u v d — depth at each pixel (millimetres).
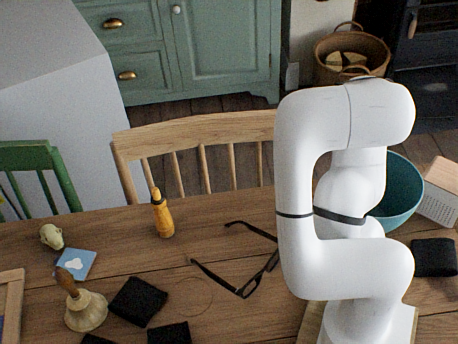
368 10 2586
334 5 2164
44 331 892
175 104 2443
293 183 588
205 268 917
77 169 1462
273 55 2191
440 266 913
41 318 909
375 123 576
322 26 2237
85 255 986
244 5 1988
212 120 1048
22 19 1377
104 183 1557
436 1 2492
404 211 969
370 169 693
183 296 925
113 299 899
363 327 713
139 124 2361
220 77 2242
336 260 614
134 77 2158
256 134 1088
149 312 891
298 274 612
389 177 1006
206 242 1000
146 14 1960
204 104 2433
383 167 708
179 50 2102
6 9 1416
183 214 1049
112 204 1641
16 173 1360
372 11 2470
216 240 1002
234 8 1992
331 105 574
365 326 709
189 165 2174
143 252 992
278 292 921
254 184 2086
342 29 2265
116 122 1419
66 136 1363
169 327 858
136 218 1048
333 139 586
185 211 1054
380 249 620
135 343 870
